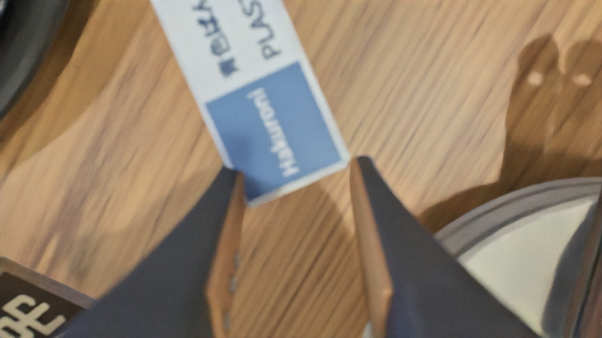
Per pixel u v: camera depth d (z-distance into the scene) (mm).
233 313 182
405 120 171
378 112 171
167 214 179
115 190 179
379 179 95
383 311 67
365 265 83
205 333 63
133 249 181
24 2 153
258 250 179
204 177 177
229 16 96
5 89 150
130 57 174
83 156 179
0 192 182
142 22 172
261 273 179
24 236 183
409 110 170
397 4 167
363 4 167
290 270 179
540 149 169
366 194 90
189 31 97
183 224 79
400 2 166
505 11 165
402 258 70
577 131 168
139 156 177
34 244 183
